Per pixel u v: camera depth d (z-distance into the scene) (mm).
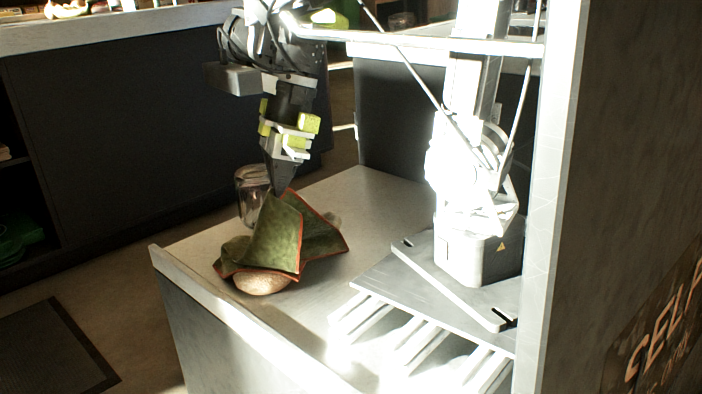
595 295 359
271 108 642
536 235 288
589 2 230
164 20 1906
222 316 687
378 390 527
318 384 550
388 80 972
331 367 561
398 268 663
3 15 2079
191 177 2164
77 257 1978
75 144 1809
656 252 458
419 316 579
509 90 798
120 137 1912
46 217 1889
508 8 521
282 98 633
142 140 1974
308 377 562
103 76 1814
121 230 2011
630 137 321
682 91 377
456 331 549
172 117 2034
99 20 1753
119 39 1820
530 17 1146
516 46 317
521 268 627
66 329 1613
